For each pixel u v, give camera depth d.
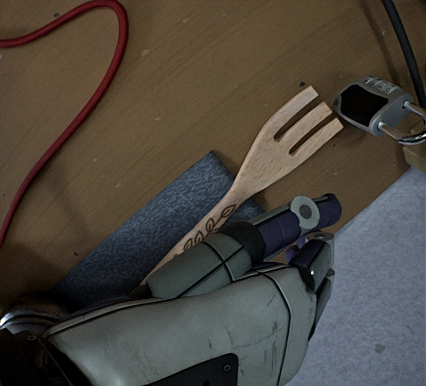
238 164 0.271
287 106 0.238
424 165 0.264
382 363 0.233
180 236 0.297
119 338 0.081
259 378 0.104
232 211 0.283
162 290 0.102
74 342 0.079
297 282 0.113
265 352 0.102
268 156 0.262
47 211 0.252
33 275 0.286
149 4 0.183
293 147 0.274
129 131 0.233
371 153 0.298
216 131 0.250
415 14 0.217
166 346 0.085
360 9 0.210
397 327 0.246
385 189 0.333
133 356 0.079
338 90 0.251
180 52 0.209
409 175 0.336
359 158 0.298
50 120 0.212
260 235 0.127
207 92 0.230
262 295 0.105
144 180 0.259
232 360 0.093
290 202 0.142
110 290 0.317
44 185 0.239
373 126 0.209
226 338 0.093
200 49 0.211
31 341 0.074
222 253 0.114
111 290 0.317
